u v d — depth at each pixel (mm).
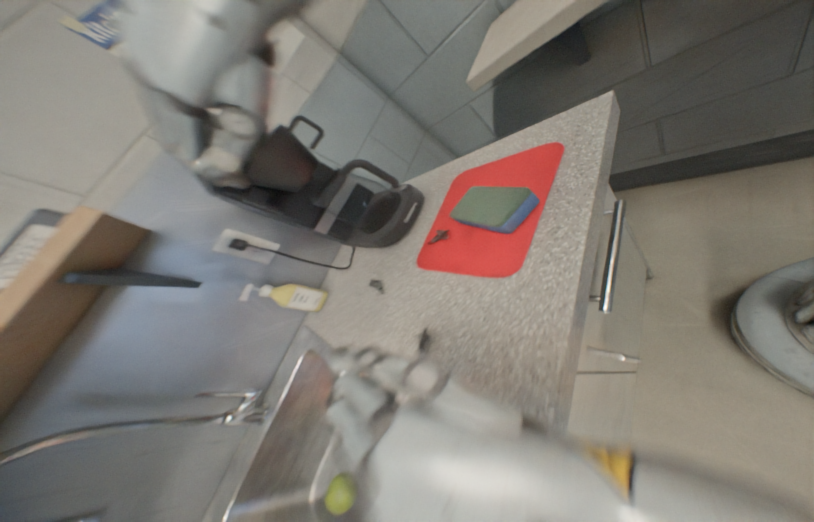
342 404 142
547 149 293
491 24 544
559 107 713
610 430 458
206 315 521
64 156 406
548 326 203
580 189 240
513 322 226
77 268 311
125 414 450
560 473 68
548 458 72
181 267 495
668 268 791
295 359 556
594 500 62
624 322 525
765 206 701
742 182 759
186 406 504
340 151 714
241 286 560
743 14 448
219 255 534
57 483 403
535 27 384
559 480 67
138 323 459
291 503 508
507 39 441
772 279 506
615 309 468
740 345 591
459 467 75
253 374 578
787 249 638
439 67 679
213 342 530
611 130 264
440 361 265
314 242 664
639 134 739
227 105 132
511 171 321
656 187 924
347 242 570
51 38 396
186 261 500
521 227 266
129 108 451
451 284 308
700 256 750
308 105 654
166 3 99
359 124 751
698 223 789
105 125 434
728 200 763
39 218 293
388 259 461
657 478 63
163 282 416
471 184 373
